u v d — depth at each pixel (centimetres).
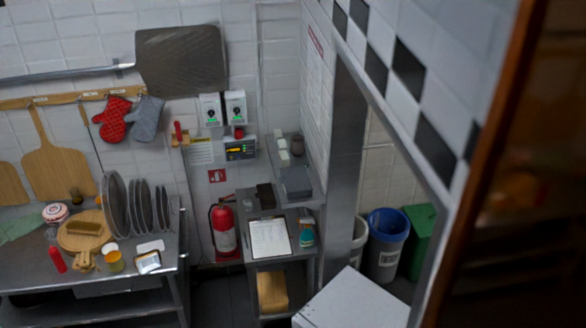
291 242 254.2
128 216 265.5
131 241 260.2
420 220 315.6
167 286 281.2
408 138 113.5
